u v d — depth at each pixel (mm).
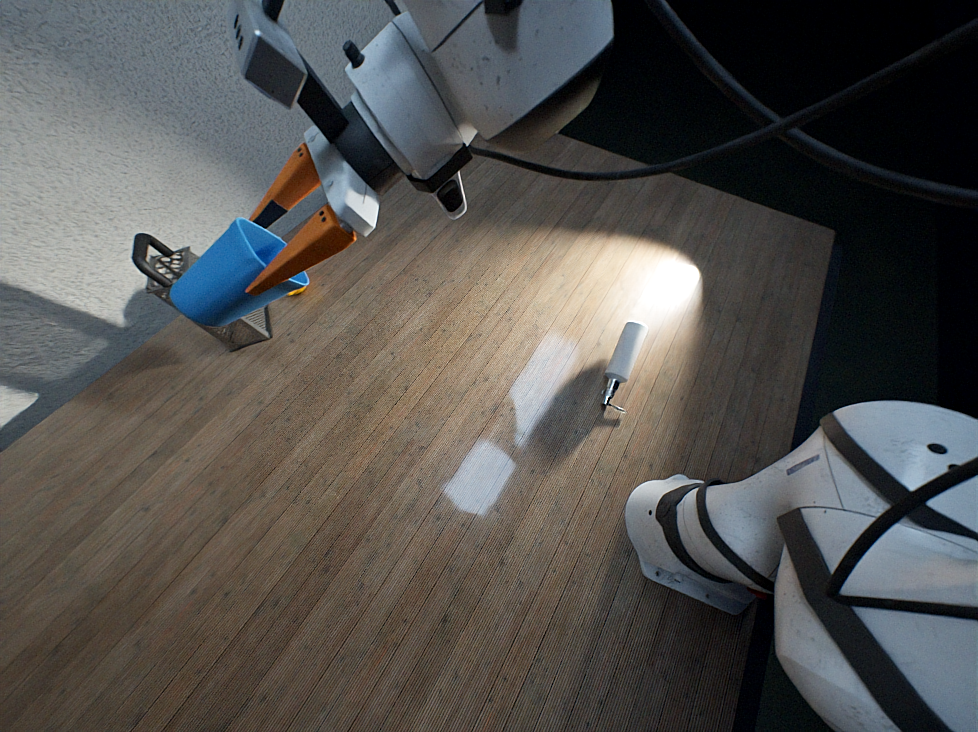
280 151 784
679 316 712
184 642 454
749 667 448
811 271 773
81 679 436
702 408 616
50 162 510
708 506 353
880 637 171
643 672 443
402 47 198
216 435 587
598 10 144
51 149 505
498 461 569
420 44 197
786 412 613
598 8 144
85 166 541
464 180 920
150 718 420
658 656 451
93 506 532
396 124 215
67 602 474
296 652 450
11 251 519
